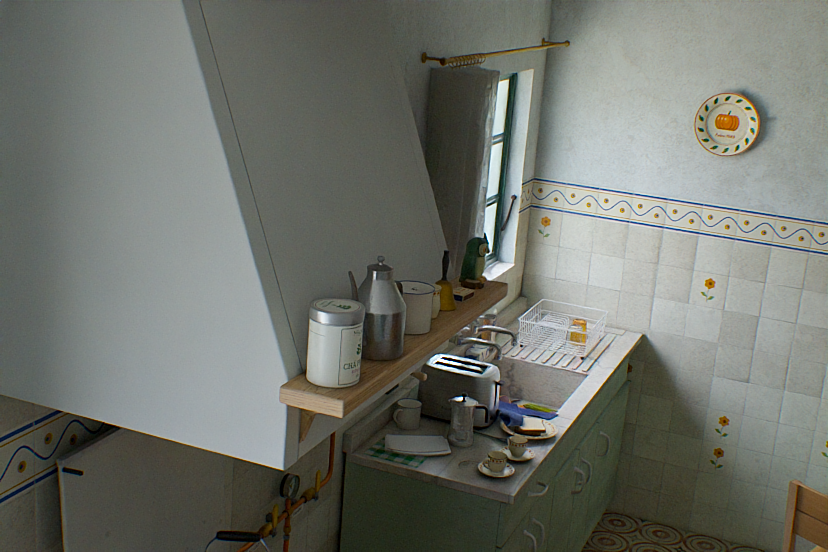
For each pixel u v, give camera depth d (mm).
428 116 3797
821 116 4592
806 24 4536
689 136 4810
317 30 2139
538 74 4908
